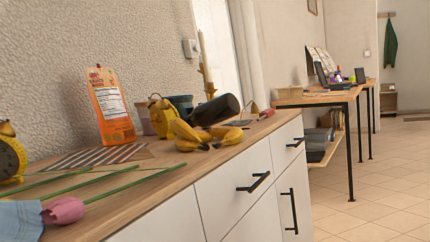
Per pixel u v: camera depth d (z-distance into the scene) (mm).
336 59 5742
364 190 3408
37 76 964
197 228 754
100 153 969
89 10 1139
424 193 3229
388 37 7204
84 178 746
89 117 1130
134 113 1333
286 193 1339
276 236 1285
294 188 1546
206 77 1471
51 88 1004
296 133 1600
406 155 4528
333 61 5757
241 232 979
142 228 586
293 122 1552
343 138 5800
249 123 1338
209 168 810
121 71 1272
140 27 1375
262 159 1156
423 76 7510
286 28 3428
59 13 1033
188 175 724
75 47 1084
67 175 748
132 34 1331
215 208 835
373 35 5572
